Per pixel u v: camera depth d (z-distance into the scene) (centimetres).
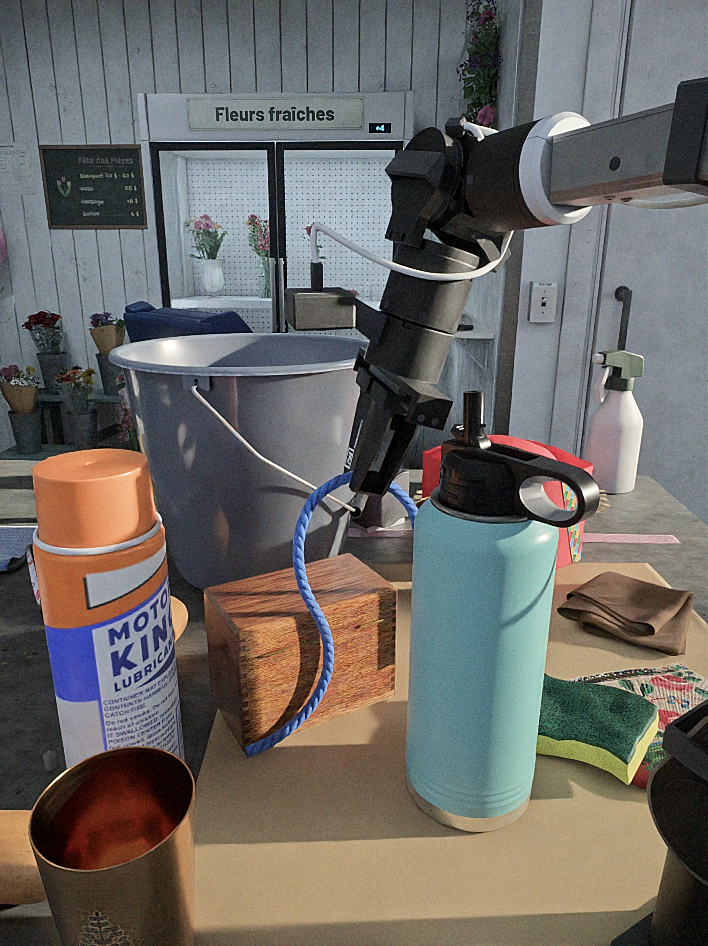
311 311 43.1
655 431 200.8
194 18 350.0
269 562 71.9
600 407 107.7
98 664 42.4
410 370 45.4
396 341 45.1
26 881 37.9
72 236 387.7
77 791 35.4
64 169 376.4
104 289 395.9
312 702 52.9
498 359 199.5
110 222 383.6
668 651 65.2
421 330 44.6
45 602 42.1
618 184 32.1
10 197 383.1
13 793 48.0
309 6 345.2
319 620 51.2
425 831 45.0
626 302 184.4
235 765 50.7
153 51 355.9
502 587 38.9
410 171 41.6
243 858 42.9
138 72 359.4
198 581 75.0
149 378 65.4
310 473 69.0
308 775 49.8
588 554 87.4
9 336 408.1
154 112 299.2
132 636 42.8
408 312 44.4
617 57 171.8
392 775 49.8
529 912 39.5
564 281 189.3
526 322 193.3
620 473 108.4
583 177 33.5
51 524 40.4
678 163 28.3
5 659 63.9
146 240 385.8
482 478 38.8
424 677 43.2
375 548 88.8
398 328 44.9
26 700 58.1
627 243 185.3
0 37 359.1
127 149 371.1
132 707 44.1
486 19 205.9
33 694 58.9
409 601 75.1
